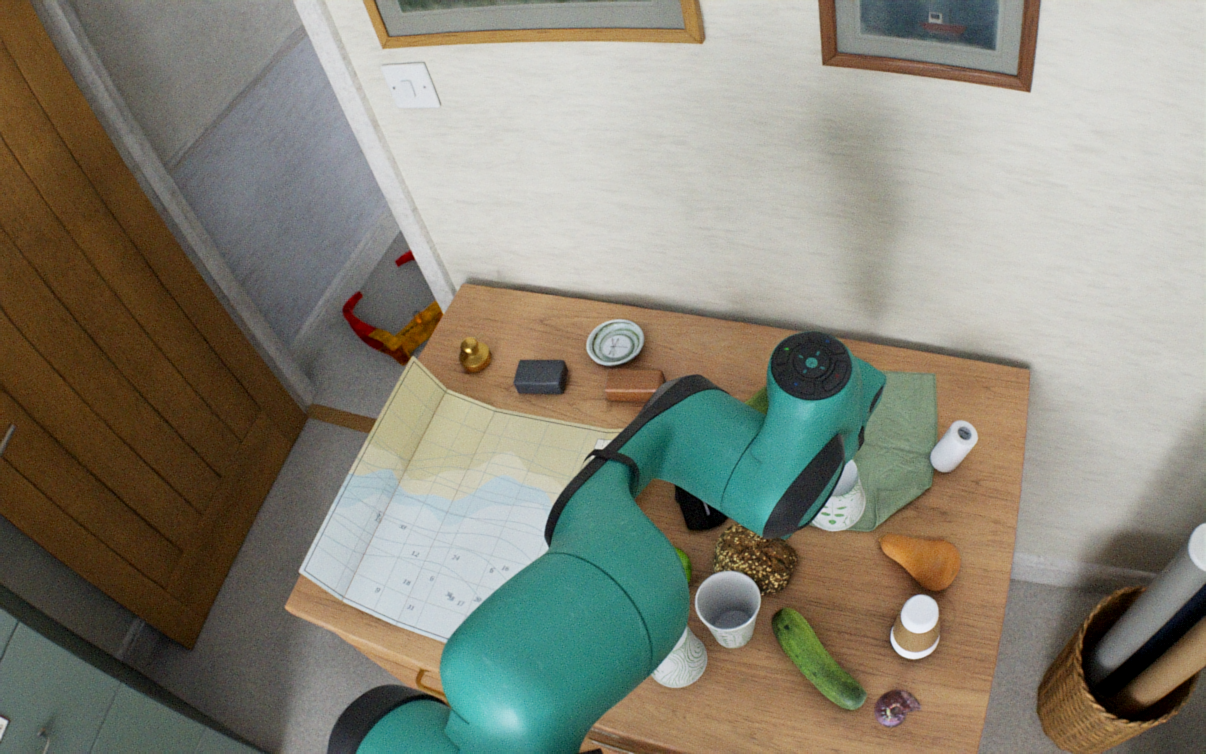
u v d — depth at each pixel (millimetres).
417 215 1461
